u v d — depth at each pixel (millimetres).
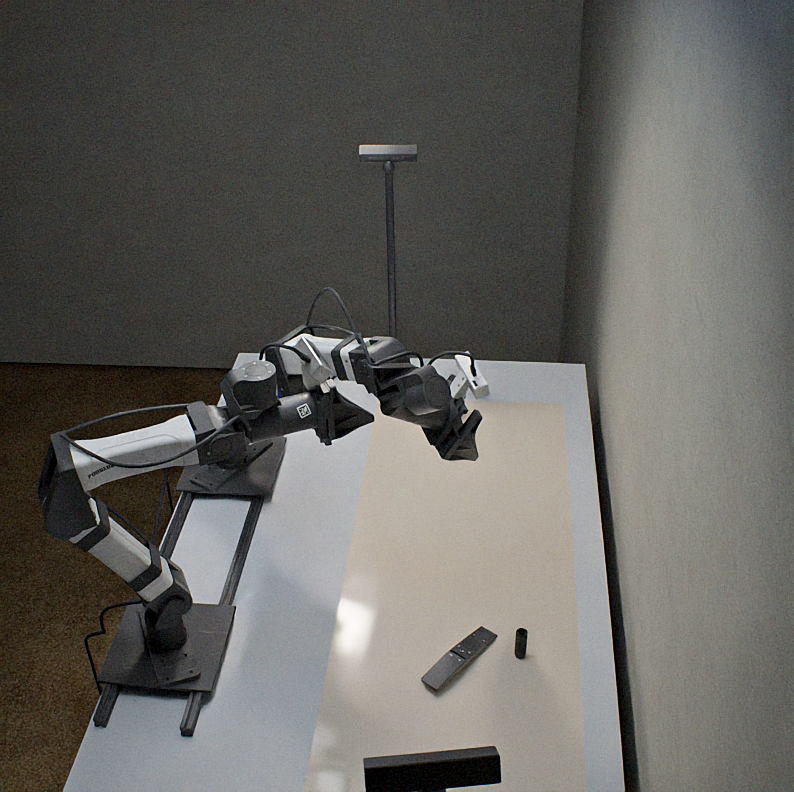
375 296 3814
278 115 3463
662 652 1448
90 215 3771
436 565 1922
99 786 1545
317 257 3753
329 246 3722
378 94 3378
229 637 1795
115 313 4003
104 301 3978
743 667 994
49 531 1495
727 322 1133
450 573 1903
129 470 1515
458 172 3498
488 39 3227
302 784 1538
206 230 3747
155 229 3771
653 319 1660
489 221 3586
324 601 1859
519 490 2092
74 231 3817
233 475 2124
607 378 2281
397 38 3263
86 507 1496
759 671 935
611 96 2330
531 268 3667
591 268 2725
